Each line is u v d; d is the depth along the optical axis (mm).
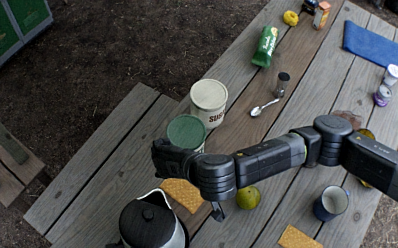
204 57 2143
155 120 1409
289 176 916
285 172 924
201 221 878
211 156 609
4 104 2104
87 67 2190
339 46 1156
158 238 650
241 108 1048
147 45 2242
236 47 1183
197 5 2424
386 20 2251
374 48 1134
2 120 2039
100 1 2553
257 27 1231
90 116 1987
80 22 2441
